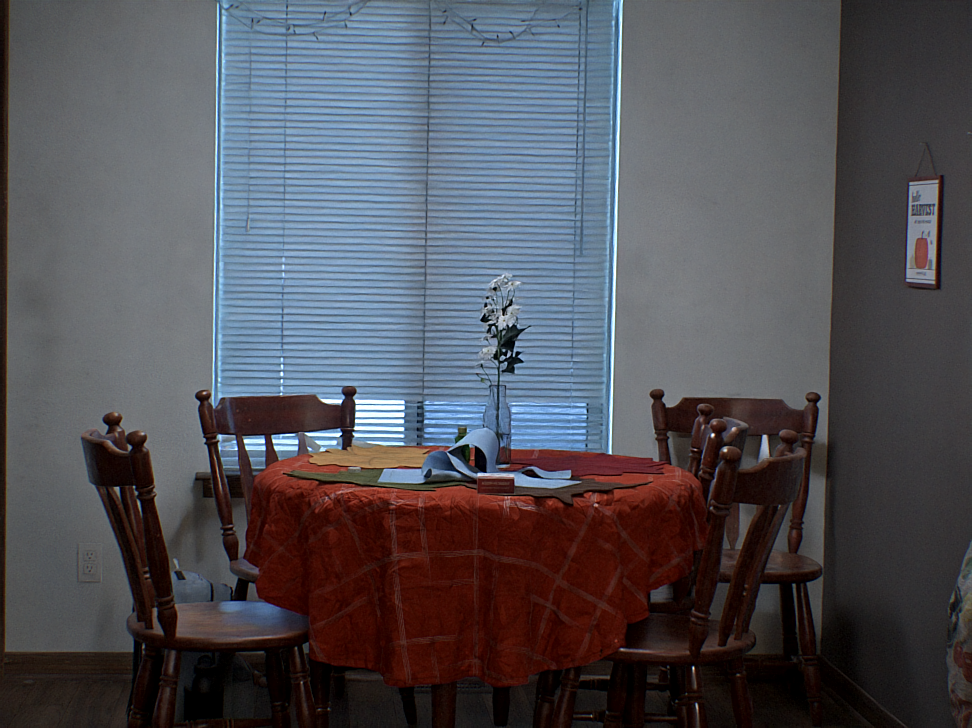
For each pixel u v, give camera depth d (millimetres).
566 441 6134
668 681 5469
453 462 4828
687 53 6039
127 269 5940
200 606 4901
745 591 4799
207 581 5180
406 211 6043
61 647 5995
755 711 5779
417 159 6032
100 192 5919
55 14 5876
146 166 5926
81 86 5895
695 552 5063
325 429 5830
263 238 6015
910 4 5355
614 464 5226
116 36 5895
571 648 4527
